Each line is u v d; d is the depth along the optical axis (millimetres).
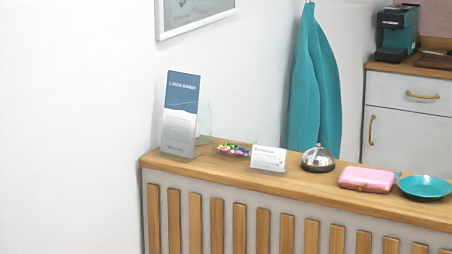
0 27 1520
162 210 2014
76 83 1750
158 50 2023
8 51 1548
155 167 1968
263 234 1872
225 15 2276
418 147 3495
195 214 1954
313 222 1796
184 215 1984
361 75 3511
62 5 1669
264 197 1852
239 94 2470
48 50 1651
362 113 3607
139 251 2088
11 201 1621
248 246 1915
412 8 3514
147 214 2042
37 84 1637
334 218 1777
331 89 2824
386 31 3550
